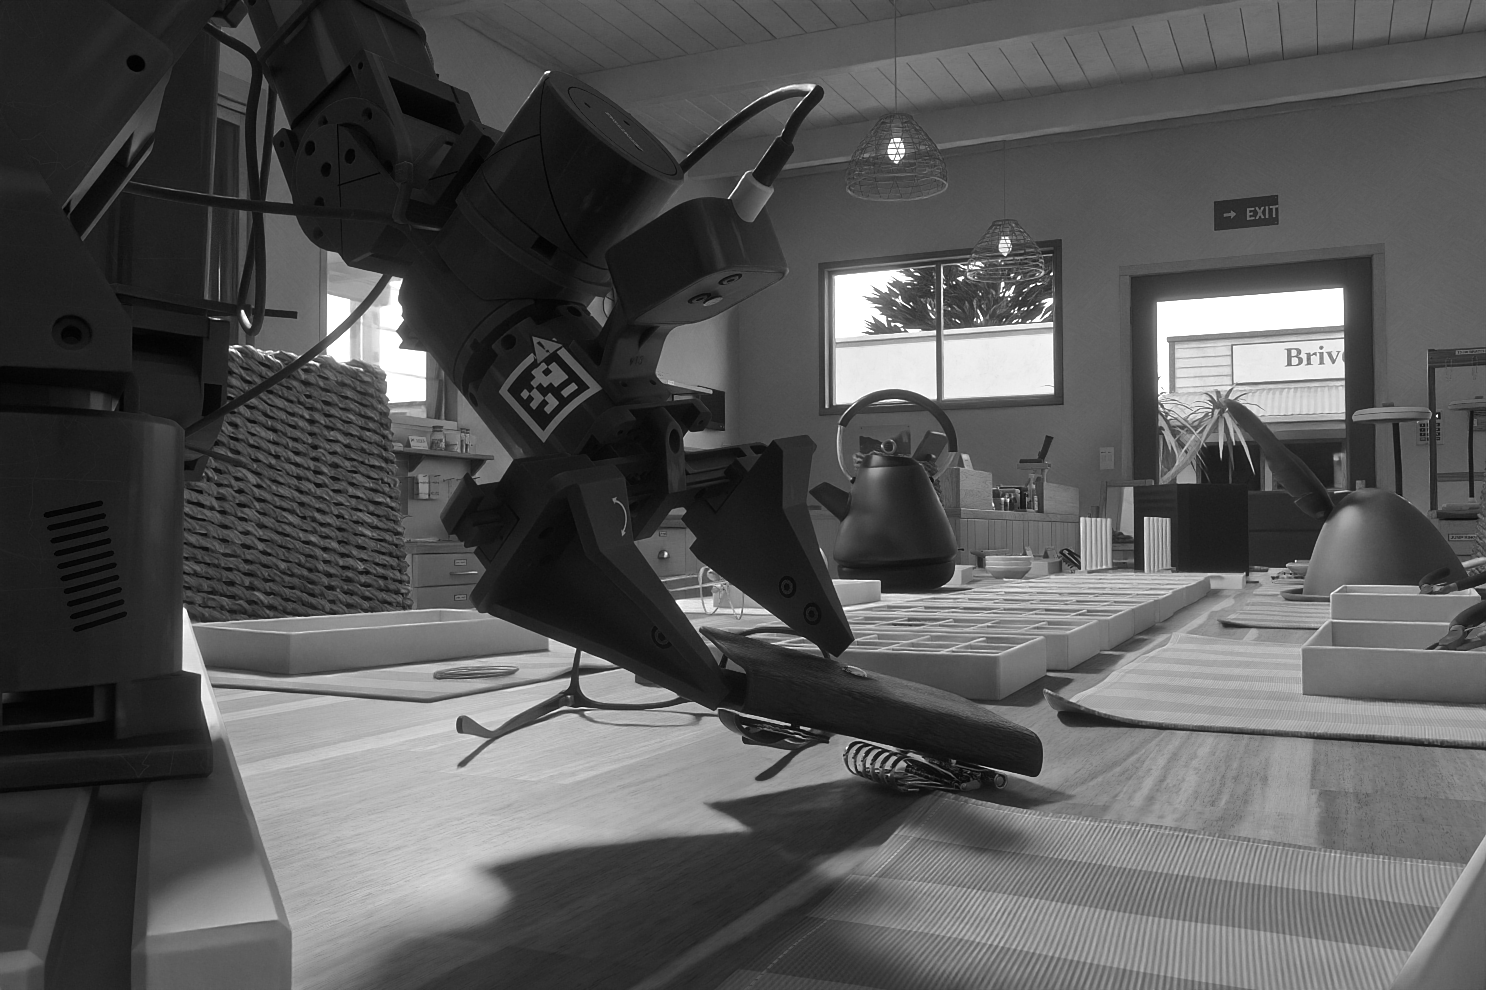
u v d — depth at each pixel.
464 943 0.263
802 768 0.458
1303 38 5.471
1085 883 0.300
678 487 0.449
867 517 1.804
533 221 0.447
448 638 0.857
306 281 4.348
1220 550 2.401
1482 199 5.950
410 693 0.665
